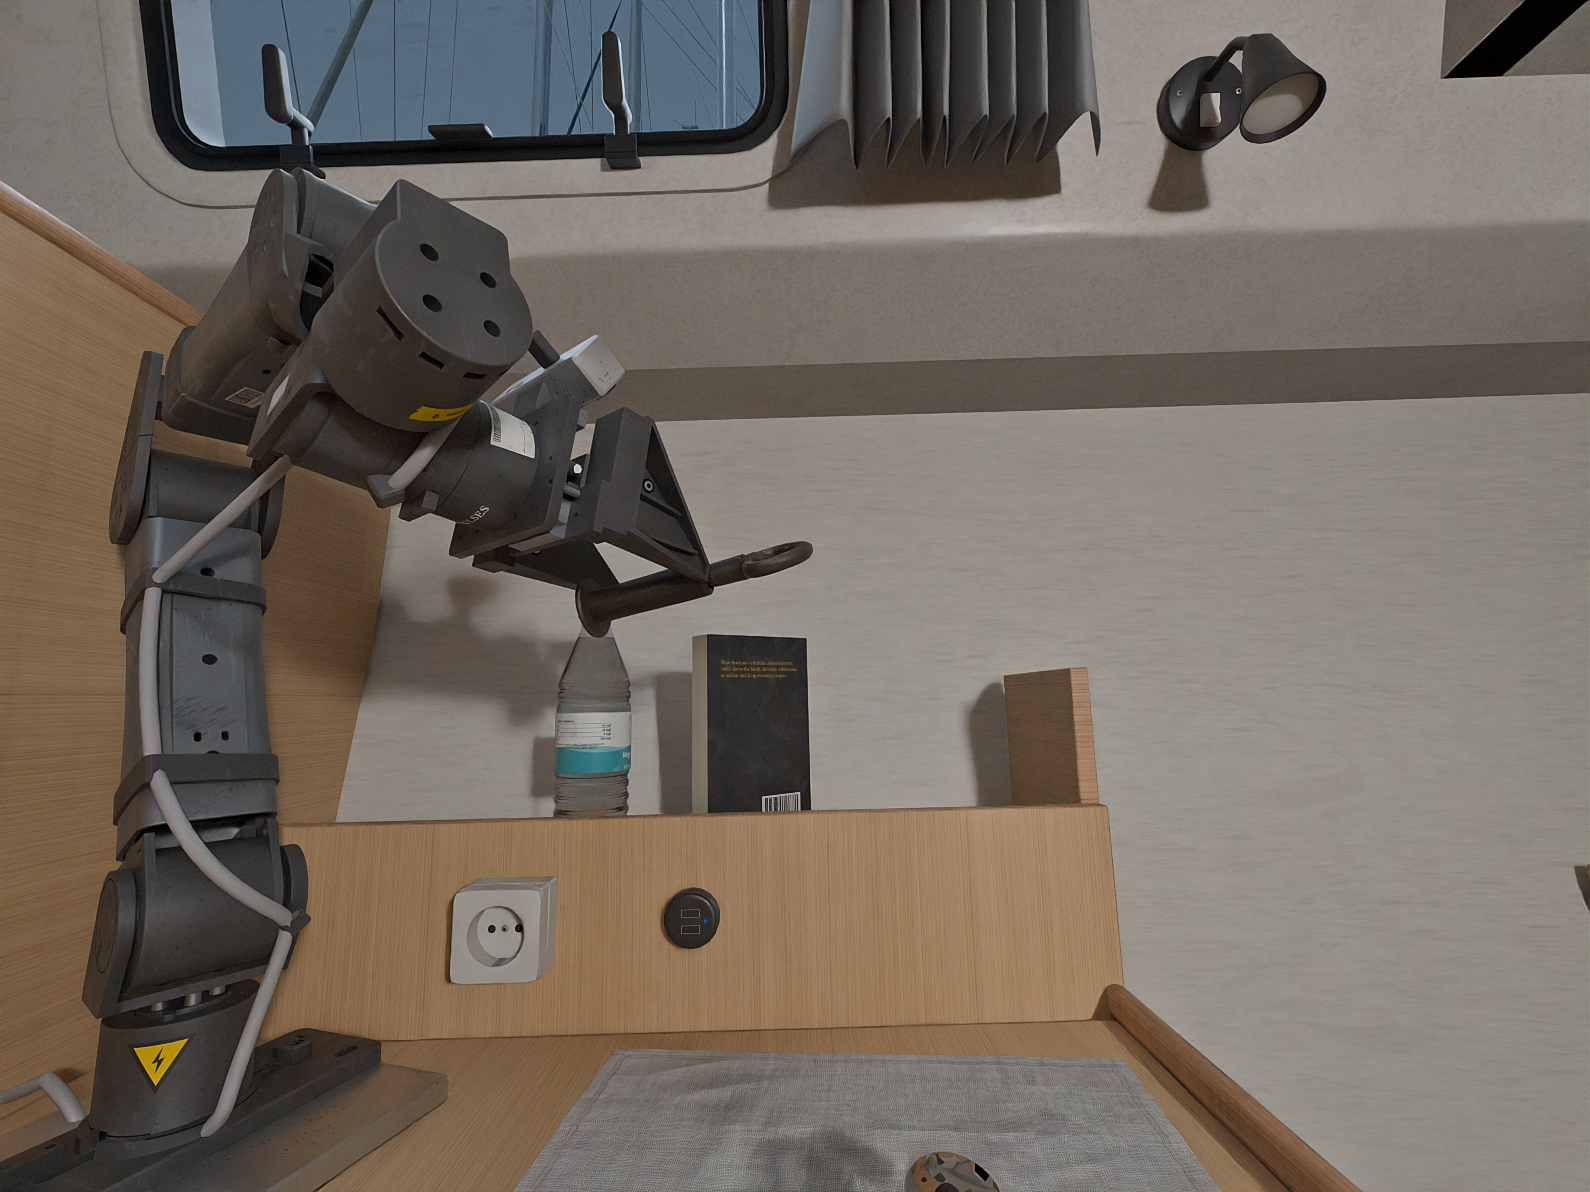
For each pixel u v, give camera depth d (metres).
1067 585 0.819
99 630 0.485
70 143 0.606
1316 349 0.729
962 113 0.523
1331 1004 0.659
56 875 0.453
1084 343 0.716
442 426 0.300
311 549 0.703
